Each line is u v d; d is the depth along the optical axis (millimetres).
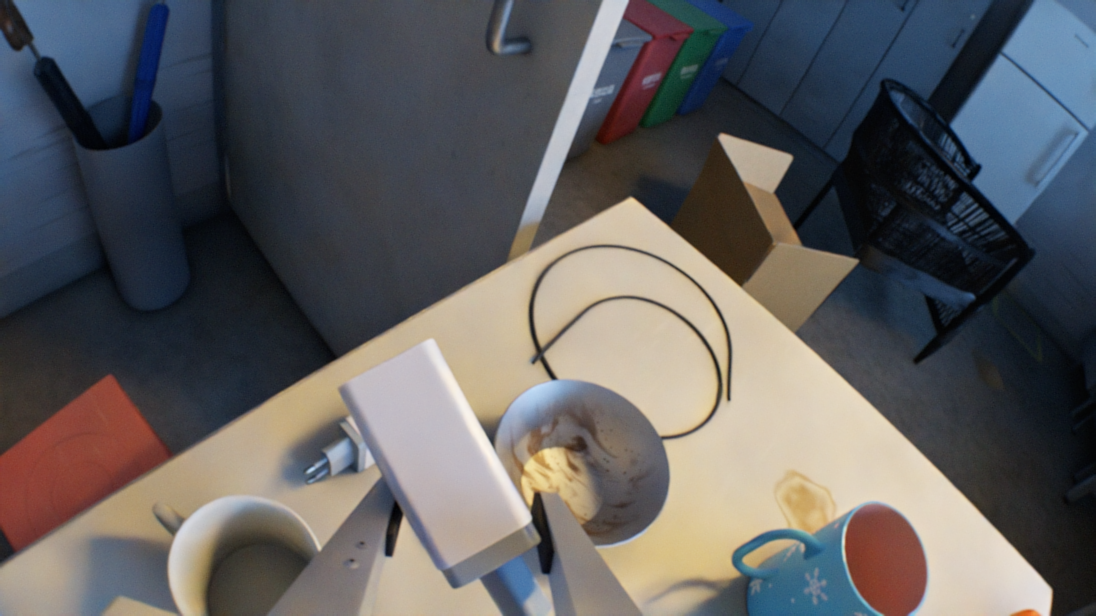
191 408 1093
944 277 1670
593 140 2137
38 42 755
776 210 1802
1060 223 2399
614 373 543
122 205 959
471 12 574
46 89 704
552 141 579
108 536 307
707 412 545
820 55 2605
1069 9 1918
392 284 937
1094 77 1622
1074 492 1694
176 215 1137
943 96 2629
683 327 612
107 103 948
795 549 399
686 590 417
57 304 1109
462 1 576
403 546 381
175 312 1223
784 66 2764
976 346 2236
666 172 2262
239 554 333
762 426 553
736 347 617
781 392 592
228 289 1316
